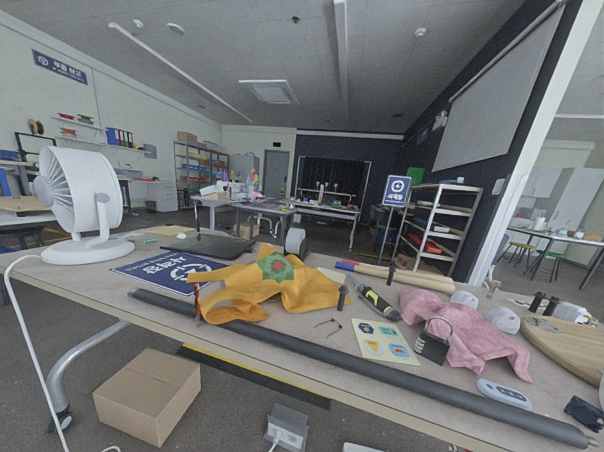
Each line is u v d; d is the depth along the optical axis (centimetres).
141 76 379.9
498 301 63.3
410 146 437.5
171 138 497.3
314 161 582.0
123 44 285.5
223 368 101.9
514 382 34.0
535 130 133.2
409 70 266.8
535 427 25.7
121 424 72.5
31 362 94.2
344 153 576.2
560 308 56.8
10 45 255.7
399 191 189.0
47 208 127.7
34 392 82.5
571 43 119.6
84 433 71.9
